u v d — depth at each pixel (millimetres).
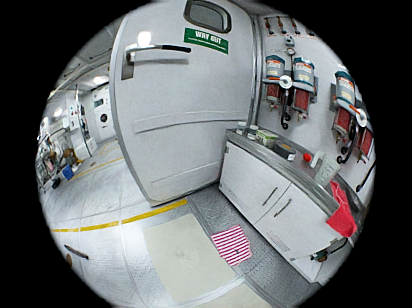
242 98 600
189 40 216
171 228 582
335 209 99
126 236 439
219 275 319
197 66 344
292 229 298
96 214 463
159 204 741
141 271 260
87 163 1090
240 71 456
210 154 738
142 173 517
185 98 429
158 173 582
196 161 701
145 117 378
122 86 230
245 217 673
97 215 462
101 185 768
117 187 807
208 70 381
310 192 237
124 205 655
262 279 236
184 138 557
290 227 311
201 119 533
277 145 378
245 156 523
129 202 697
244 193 603
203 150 682
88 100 1052
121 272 181
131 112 326
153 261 352
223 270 347
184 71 336
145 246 427
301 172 255
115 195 717
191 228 600
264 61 405
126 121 333
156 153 510
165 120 432
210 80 425
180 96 410
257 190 499
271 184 409
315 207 199
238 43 294
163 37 154
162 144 503
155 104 371
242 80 507
